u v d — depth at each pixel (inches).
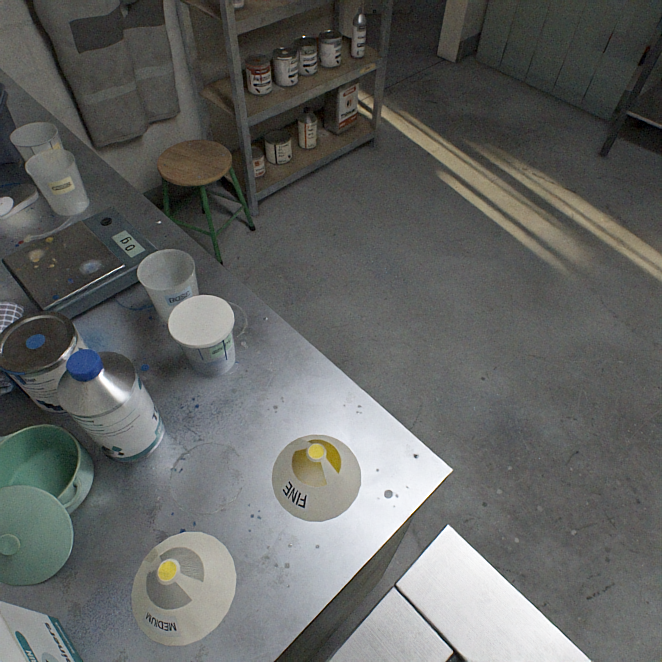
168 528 26.14
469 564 21.03
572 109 121.28
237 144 99.33
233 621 23.62
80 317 34.59
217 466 28.24
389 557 41.36
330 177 102.96
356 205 97.62
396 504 27.12
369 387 72.52
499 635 19.48
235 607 23.98
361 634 19.42
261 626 23.52
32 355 26.62
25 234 39.59
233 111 80.95
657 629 54.50
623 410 70.96
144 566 24.20
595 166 107.01
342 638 53.46
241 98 76.81
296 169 96.57
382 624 19.64
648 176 105.16
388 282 85.26
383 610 19.93
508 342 77.93
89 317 34.61
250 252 89.11
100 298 34.78
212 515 26.59
